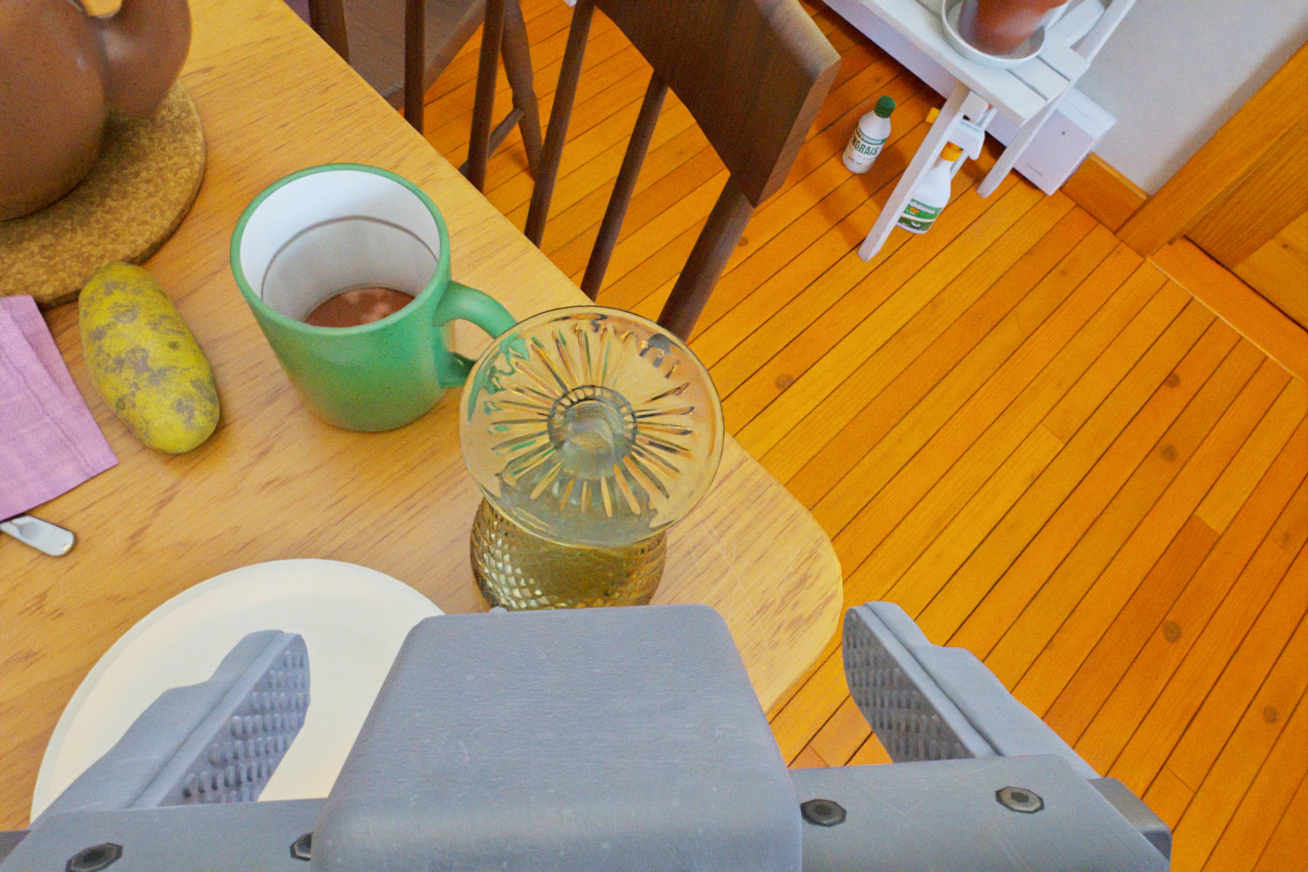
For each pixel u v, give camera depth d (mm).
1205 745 1193
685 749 61
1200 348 1492
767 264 1438
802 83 390
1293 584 1321
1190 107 1367
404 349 360
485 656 77
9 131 369
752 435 1298
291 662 167
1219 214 1518
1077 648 1227
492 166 1443
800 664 402
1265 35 1239
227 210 462
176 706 140
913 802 91
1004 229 1545
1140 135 1449
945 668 149
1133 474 1364
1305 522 1371
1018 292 1488
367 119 501
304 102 500
